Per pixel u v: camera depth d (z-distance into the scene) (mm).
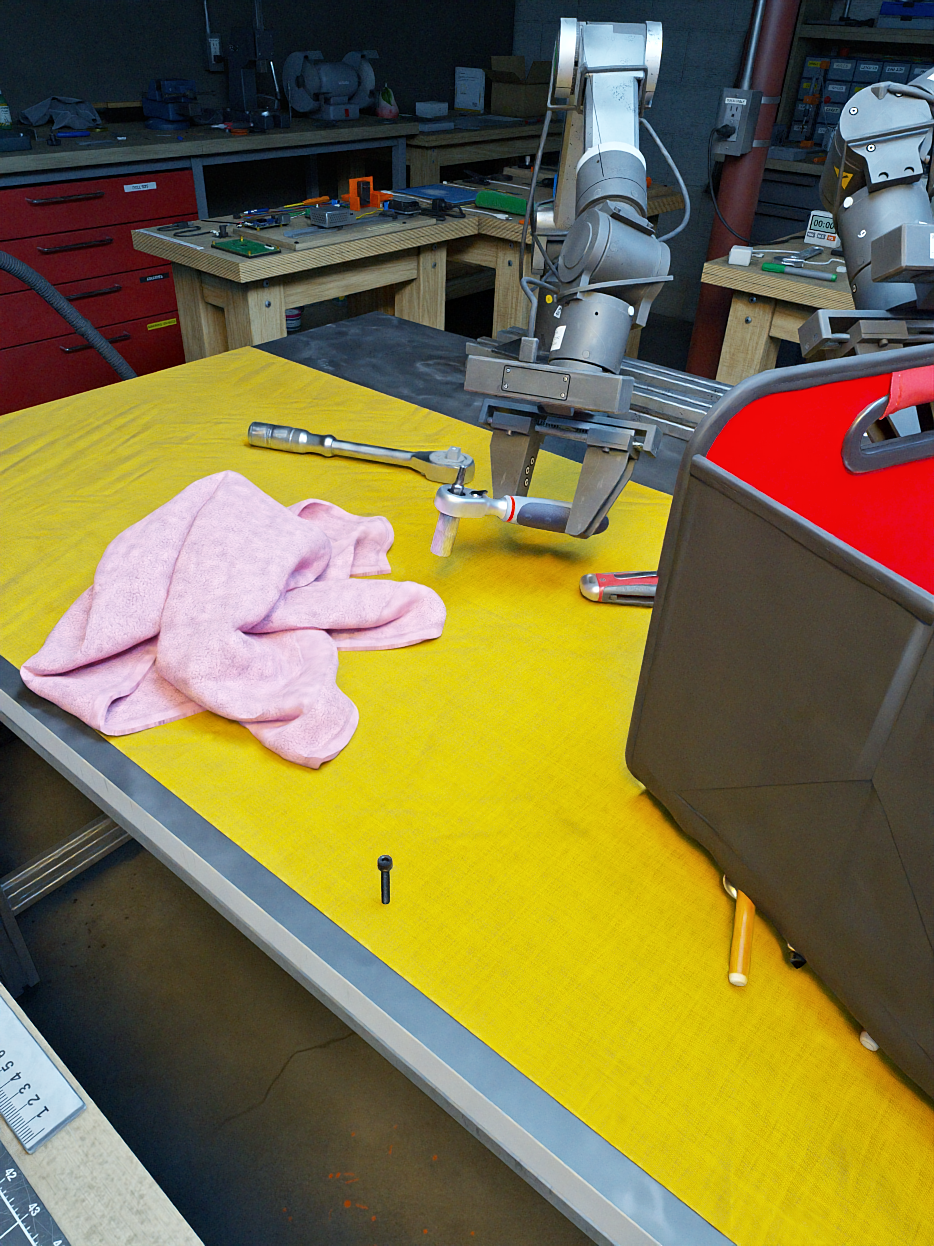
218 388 1131
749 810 452
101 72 3093
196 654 596
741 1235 367
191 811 548
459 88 4293
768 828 442
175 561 670
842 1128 404
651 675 501
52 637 650
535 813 555
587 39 771
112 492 888
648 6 3982
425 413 1086
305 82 3227
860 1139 400
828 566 366
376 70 3940
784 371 424
